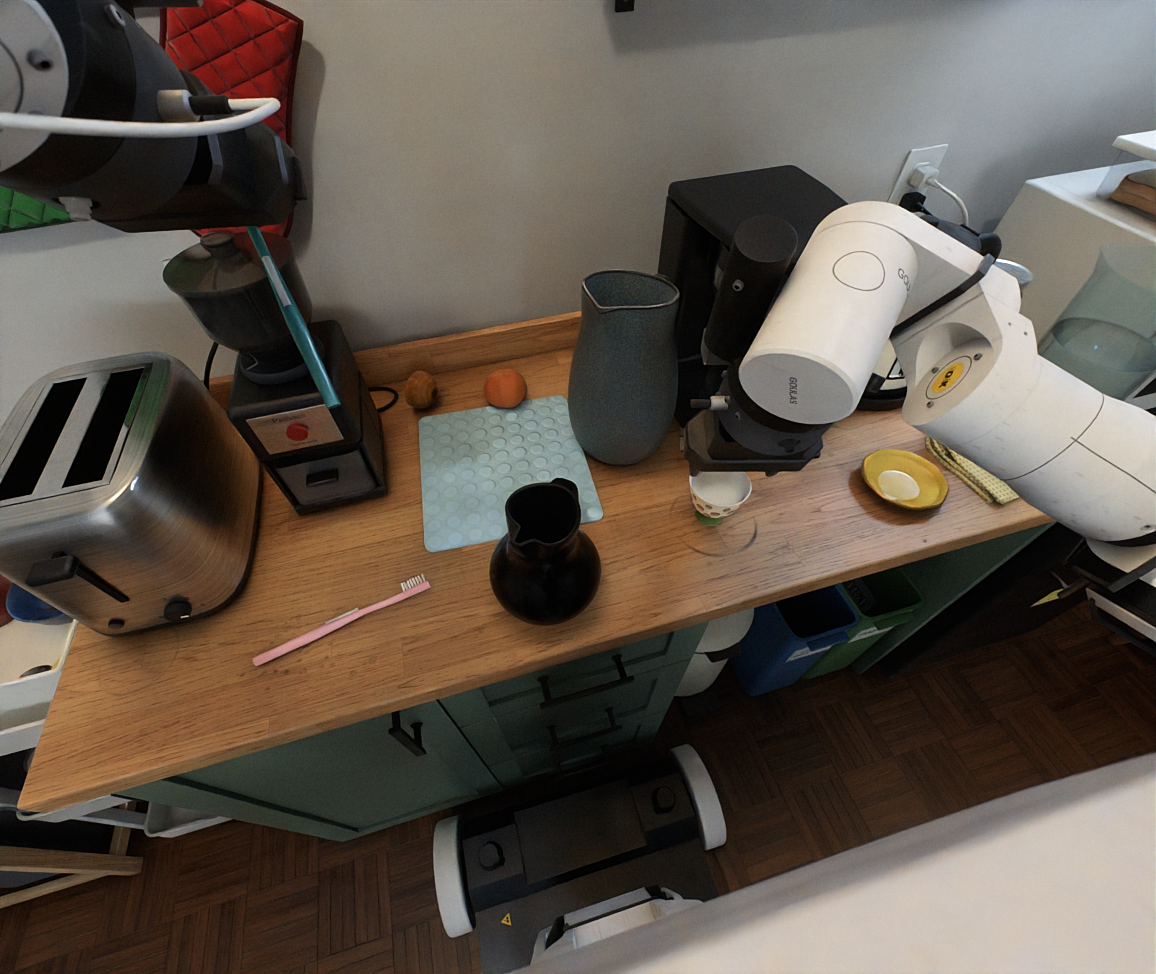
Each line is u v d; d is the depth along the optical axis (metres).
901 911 0.054
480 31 0.560
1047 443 0.276
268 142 0.287
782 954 0.052
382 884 1.134
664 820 1.018
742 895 0.114
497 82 0.598
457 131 0.624
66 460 0.475
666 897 0.597
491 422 0.760
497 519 0.648
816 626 1.231
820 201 0.564
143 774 0.483
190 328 0.713
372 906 1.110
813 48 0.661
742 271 0.293
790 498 0.661
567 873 0.988
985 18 0.690
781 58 0.660
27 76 0.141
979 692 1.355
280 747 0.617
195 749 0.491
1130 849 0.055
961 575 1.002
